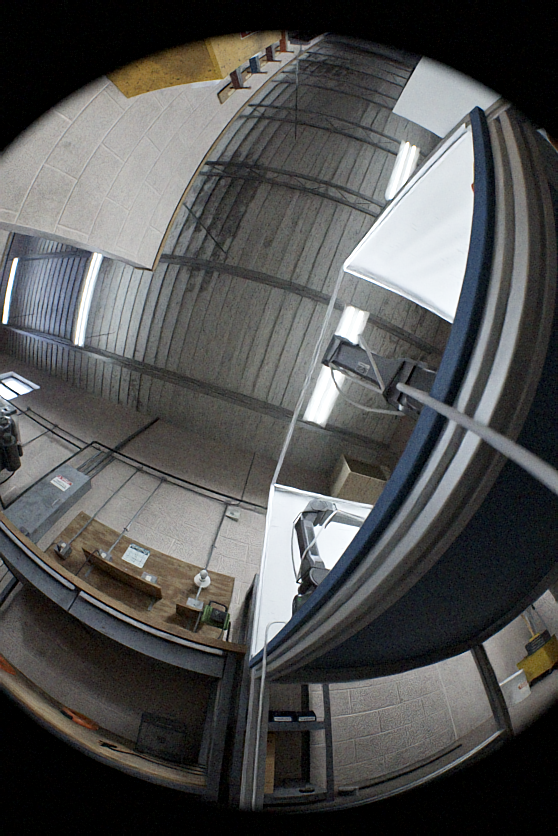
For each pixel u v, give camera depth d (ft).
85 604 1.726
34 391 7.754
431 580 0.805
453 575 0.807
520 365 0.334
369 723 1.768
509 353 0.339
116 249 2.550
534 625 3.146
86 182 1.155
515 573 0.919
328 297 7.752
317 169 6.501
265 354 9.586
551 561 1.000
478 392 0.452
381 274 2.931
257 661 1.278
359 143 5.597
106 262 7.839
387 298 8.575
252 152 6.097
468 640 1.569
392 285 3.177
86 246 2.031
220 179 6.717
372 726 1.680
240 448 11.078
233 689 2.344
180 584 4.200
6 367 7.903
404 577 0.578
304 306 8.867
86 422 7.996
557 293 0.358
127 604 3.151
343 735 1.536
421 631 1.096
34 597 1.920
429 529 0.480
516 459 0.208
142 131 1.128
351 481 7.504
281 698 2.364
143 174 1.912
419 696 2.249
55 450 5.754
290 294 8.702
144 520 5.455
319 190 6.977
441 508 0.461
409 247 1.832
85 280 6.025
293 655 0.845
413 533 0.524
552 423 0.527
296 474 10.794
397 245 1.914
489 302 0.400
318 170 6.523
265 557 2.791
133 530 4.987
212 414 10.658
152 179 2.166
